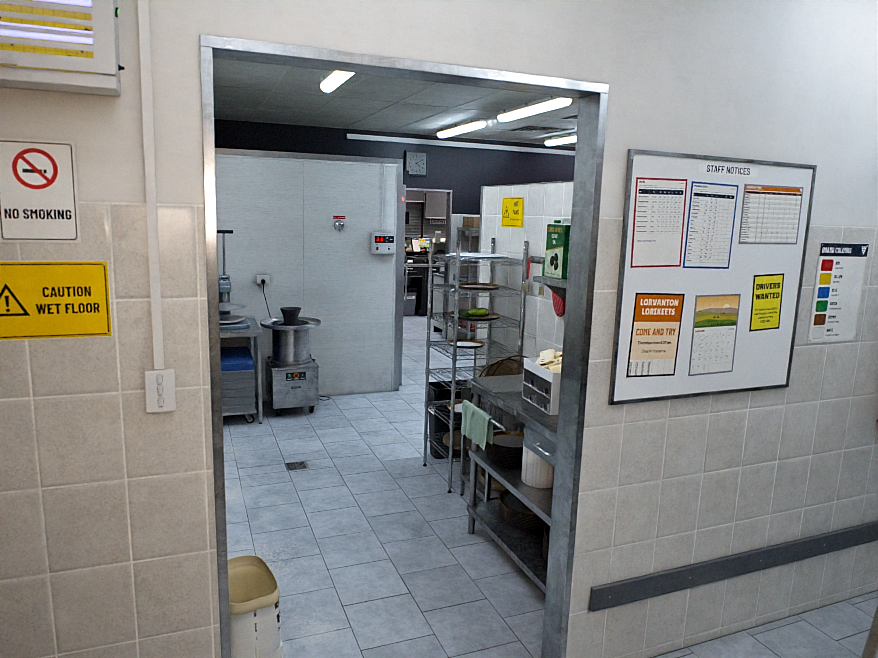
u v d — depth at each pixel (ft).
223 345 18.973
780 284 8.234
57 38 4.757
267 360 18.741
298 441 16.375
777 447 8.815
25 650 5.647
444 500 13.255
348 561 10.816
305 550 11.122
